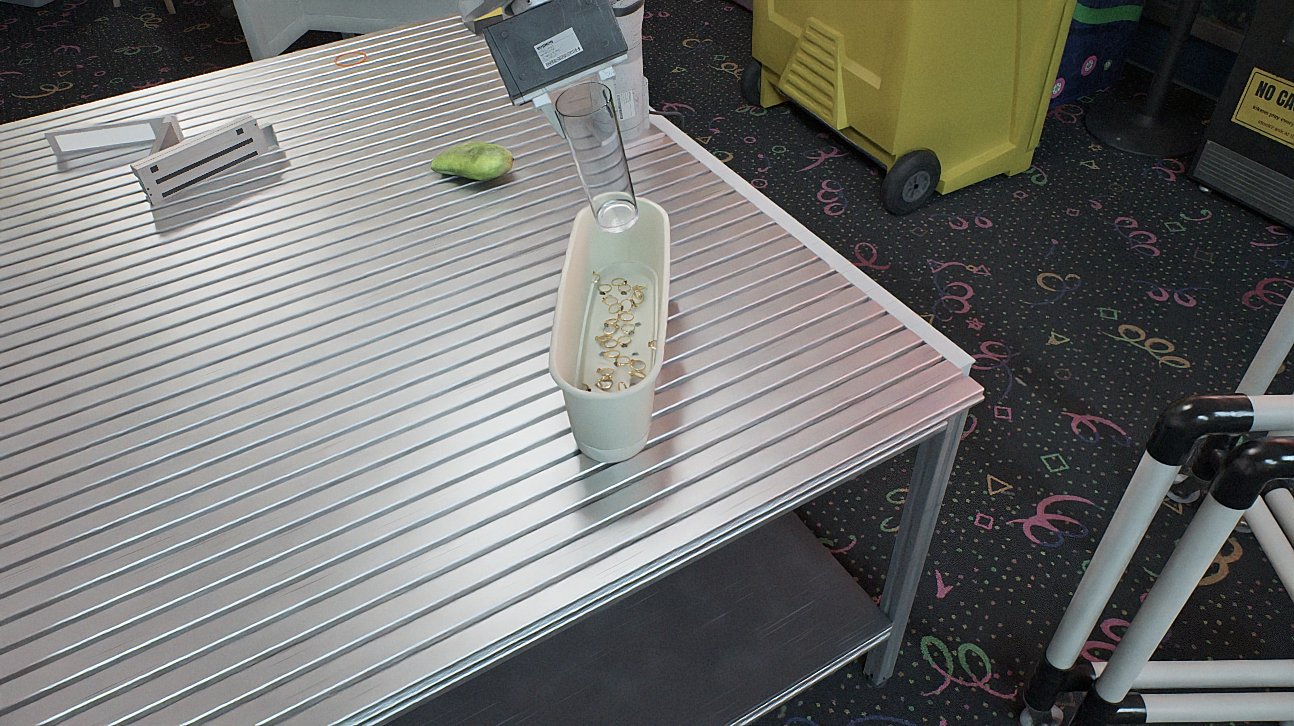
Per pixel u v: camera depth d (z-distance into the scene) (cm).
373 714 90.5
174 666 94.3
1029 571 186.4
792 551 164.0
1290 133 252.4
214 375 125.0
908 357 123.6
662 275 117.8
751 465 110.6
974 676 170.3
